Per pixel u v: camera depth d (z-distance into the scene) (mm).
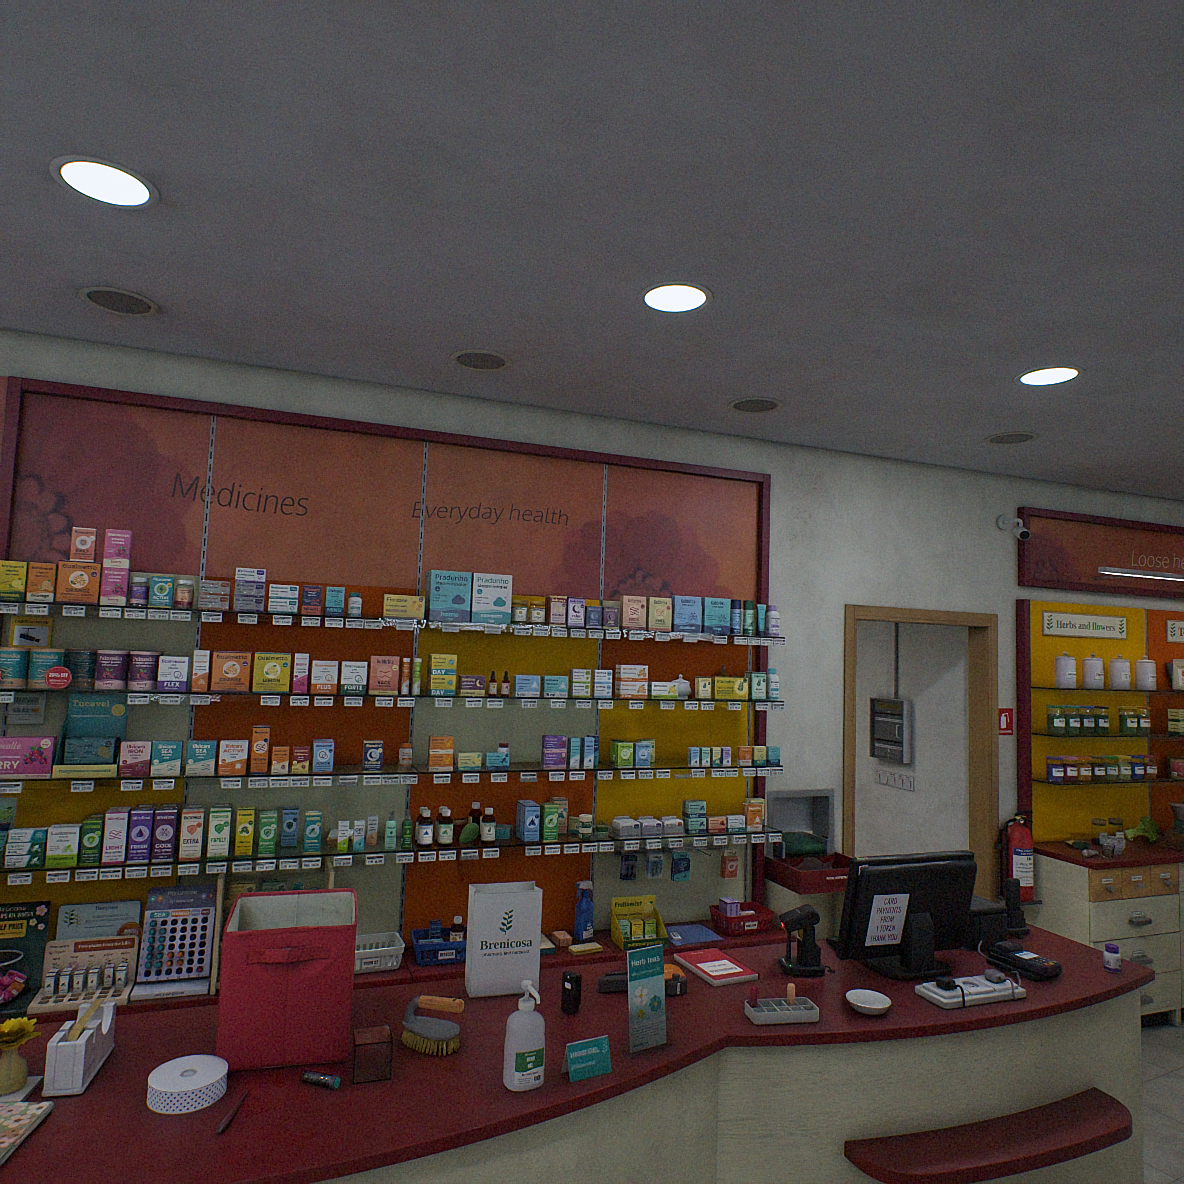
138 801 3096
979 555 4665
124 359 3169
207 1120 1504
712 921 3819
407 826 3219
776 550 4179
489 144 1819
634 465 3887
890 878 2299
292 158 1898
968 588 4620
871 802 5576
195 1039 1807
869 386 3321
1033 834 4644
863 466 4411
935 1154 1933
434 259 2367
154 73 1629
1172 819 5057
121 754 2884
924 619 4481
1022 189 1918
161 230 2255
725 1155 1930
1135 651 5035
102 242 2336
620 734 3814
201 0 1438
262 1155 1407
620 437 3905
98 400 3122
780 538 4192
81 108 1745
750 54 1520
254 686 3051
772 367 3145
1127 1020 2388
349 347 3093
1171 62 1503
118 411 3156
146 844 2894
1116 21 1413
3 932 2865
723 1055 1948
